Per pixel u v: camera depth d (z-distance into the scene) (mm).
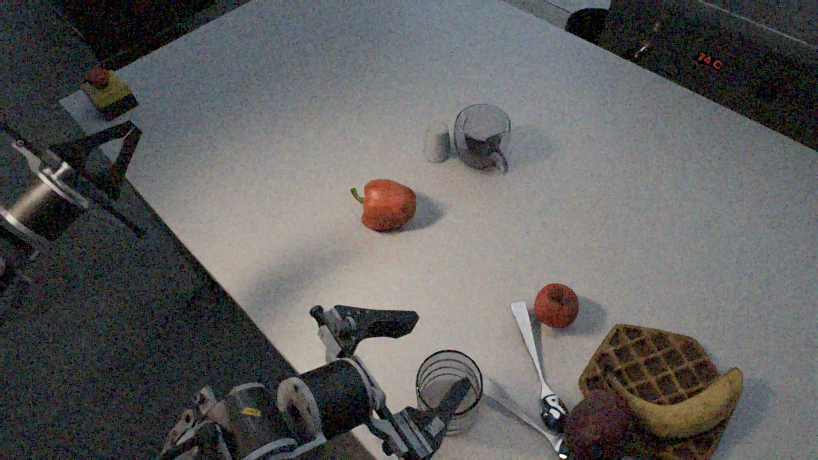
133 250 1779
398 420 416
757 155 900
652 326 725
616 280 770
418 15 1186
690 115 963
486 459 634
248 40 1158
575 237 817
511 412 655
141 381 1507
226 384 1491
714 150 911
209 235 849
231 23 1199
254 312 764
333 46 1132
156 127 1005
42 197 532
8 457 1397
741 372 644
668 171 887
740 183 866
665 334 700
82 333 1604
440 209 860
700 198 851
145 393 1485
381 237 833
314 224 853
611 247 804
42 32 2574
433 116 990
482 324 738
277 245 832
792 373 679
